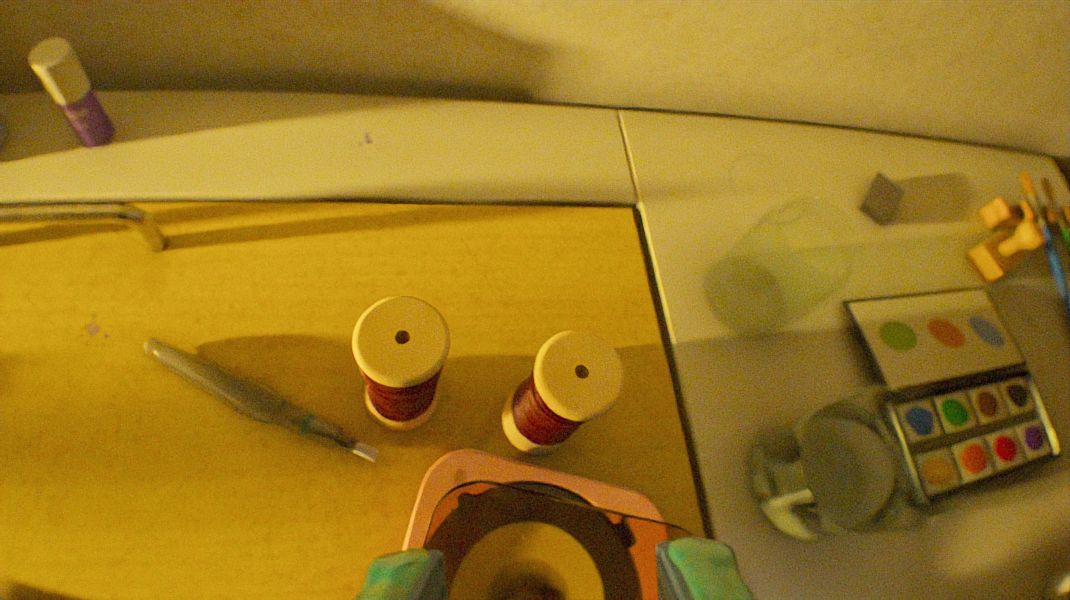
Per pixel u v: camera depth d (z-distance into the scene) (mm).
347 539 292
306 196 378
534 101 473
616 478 337
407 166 404
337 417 319
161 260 335
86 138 349
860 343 422
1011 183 567
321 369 329
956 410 397
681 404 375
